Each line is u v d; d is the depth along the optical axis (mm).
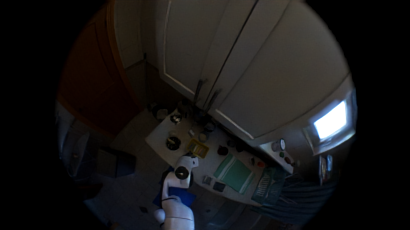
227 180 676
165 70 343
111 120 940
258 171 792
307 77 81
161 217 195
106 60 405
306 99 106
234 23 99
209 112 359
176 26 160
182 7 101
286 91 137
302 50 57
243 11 69
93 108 502
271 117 208
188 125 865
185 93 365
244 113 264
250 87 195
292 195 450
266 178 654
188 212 163
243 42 123
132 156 1069
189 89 343
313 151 325
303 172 489
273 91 161
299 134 385
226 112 312
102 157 425
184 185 339
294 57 80
